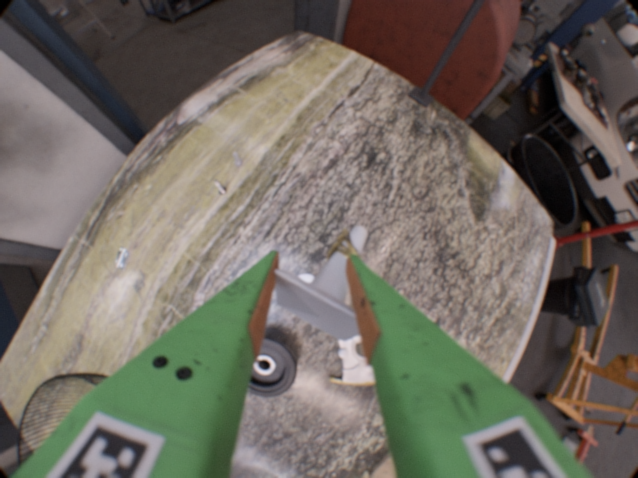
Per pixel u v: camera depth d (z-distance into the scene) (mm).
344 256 145
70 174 316
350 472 286
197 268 349
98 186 411
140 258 340
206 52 1584
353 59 488
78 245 326
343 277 137
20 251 265
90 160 348
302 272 363
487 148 466
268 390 256
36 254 306
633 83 759
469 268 389
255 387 256
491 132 1648
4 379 226
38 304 282
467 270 388
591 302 761
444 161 435
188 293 338
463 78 588
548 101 2113
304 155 406
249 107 423
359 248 153
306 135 416
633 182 870
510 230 420
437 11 434
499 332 367
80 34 1680
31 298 872
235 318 67
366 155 417
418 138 441
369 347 73
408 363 52
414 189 411
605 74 1021
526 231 426
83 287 310
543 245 426
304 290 109
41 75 167
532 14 689
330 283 132
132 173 372
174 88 1455
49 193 287
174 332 55
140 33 1675
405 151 429
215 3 1876
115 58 1549
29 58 142
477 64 504
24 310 775
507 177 454
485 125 1658
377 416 319
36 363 252
